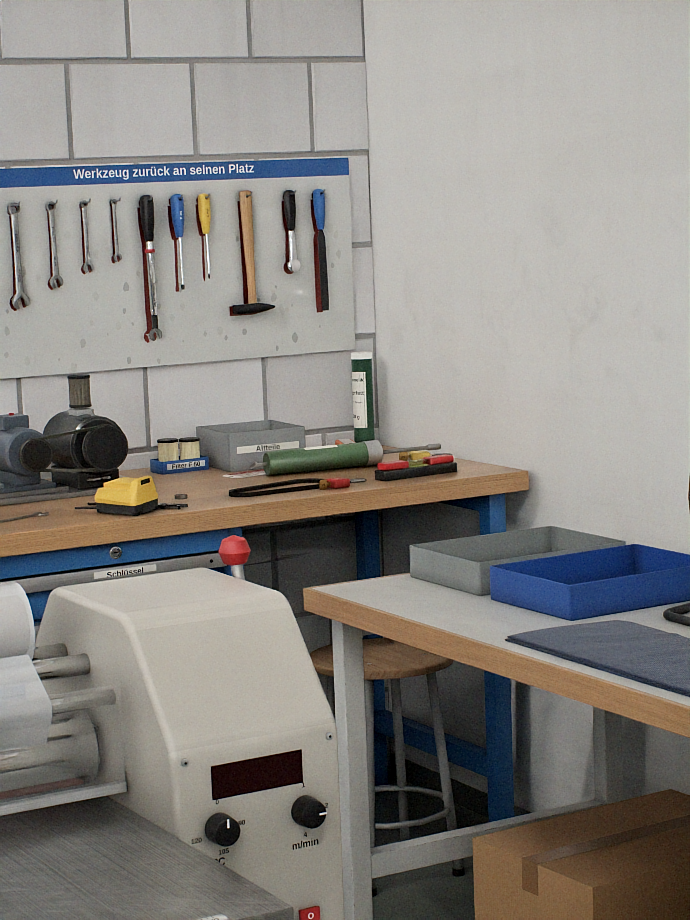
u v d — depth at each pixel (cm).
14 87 474.3
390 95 510.5
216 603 211.4
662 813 406.9
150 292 491.0
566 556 398.5
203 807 201.1
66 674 213.8
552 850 387.1
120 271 490.2
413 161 504.3
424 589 403.0
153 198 492.6
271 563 520.0
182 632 207.3
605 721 439.1
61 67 479.4
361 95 519.0
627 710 319.2
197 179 497.7
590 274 446.2
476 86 477.2
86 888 185.9
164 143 493.9
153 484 427.2
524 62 459.7
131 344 493.4
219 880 186.7
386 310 522.5
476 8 474.1
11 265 476.8
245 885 185.1
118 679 208.7
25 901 183.1
